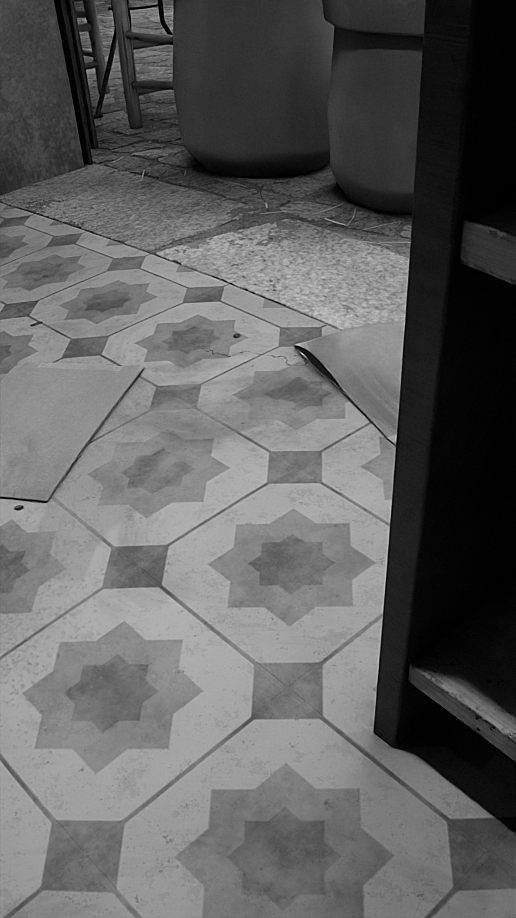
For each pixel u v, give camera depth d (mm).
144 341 917
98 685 599
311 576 670
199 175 1353
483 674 485
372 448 780
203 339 917
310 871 514
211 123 1227
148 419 810
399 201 1164
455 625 509
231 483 744
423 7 882
